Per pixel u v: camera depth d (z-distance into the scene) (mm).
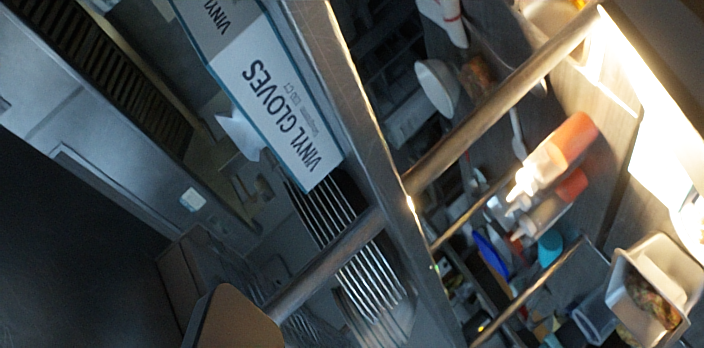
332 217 736
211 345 97
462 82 1375
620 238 1192
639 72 63
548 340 1903
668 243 974
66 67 1916
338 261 571
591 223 1293
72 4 2853
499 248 2164
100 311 532
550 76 1052
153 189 2568
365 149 432
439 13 1335
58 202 584
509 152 1537
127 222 732
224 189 3639
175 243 741
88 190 675
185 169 2641
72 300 497
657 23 57
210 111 4142
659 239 983
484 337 1347
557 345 1892
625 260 1061
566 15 961
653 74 53
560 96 1062
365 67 4599
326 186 782
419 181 576
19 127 1957
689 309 916
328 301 5159
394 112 4516
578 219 1355
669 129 62
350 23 3342
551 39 596
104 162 2293
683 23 54
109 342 513
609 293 1205
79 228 594
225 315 103
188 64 3744
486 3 1118
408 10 3591
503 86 589
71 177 651
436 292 787
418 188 577
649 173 771
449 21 1256
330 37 330
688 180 695
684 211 871
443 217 5122
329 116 444
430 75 1625
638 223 1073
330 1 3128
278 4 294
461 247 4786
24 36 1771
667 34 55
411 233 595
